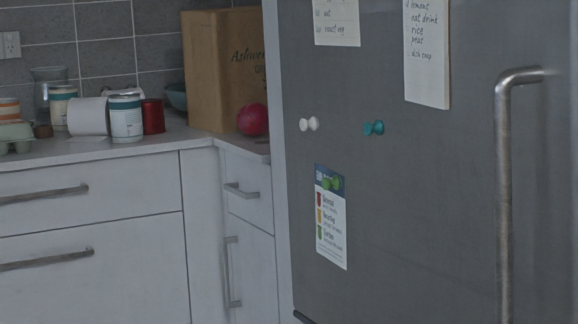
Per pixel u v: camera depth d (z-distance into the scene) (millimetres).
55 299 2458
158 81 3093
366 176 1524
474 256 1290
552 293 1157
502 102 1108
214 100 2591
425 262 1401
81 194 2444
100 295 2500
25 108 2949
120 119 2505
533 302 1191
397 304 1487
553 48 1102
